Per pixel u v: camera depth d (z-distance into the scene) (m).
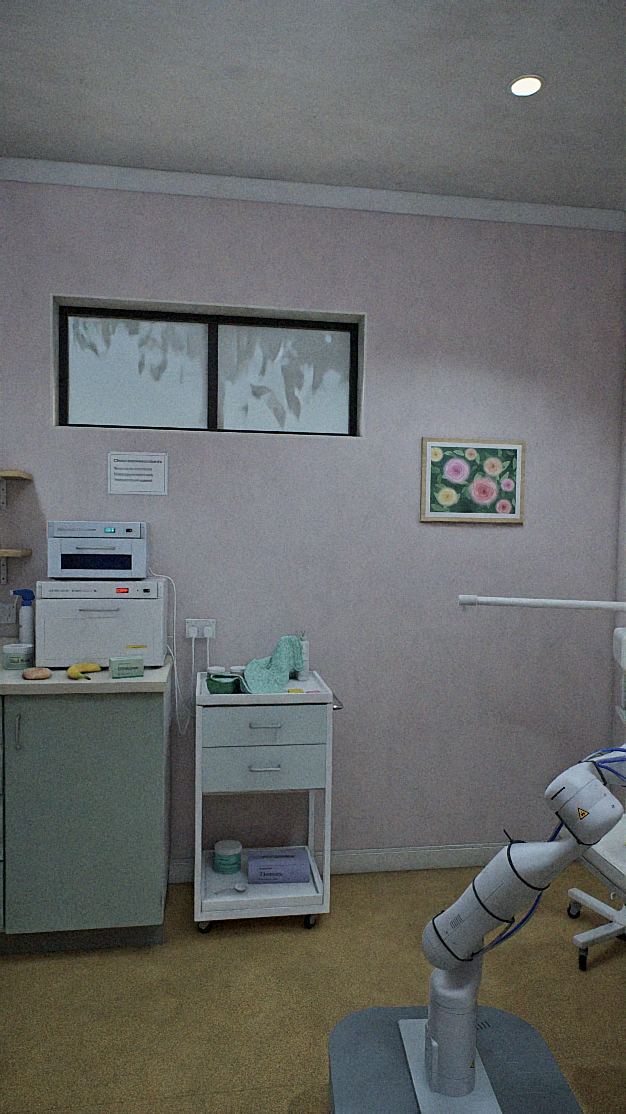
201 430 2.879
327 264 2.802
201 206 2.722
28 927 2.267
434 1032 1.380
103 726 2.272
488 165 2.572
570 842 1.175
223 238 2.739
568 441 2.983
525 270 2.921
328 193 2.754
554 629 3.013
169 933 2.461
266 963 2.297
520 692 3.004
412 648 2.926
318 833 2.905
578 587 3.020
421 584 2.919
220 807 2.841
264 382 2.928
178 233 2.714
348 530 2.864
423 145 2.446
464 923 1.313
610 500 3.023
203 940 2.421
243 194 2.725
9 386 2.651
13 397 2.655
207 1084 1.790
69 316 2.805
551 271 2.937
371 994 2.150
